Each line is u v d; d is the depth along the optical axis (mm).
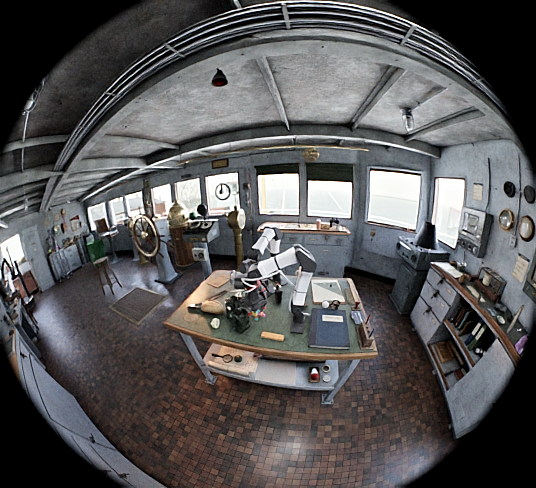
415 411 520
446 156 1058
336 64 485
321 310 913
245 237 3551
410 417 494
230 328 844
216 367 1061
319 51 328
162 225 2636
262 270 743
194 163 3092
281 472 377
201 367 1076
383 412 668
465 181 839
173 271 3035
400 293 1831
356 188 2452
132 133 1099
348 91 755
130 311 1978
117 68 248
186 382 1127
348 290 1097
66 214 2851
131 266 3564
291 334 789
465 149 683
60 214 2606
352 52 282
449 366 661
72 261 3011
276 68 597
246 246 3623
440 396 490
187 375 1204
